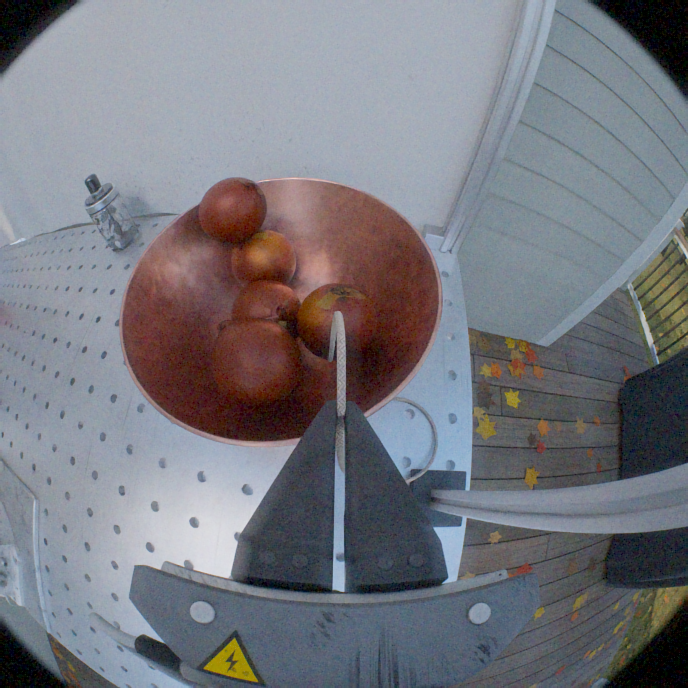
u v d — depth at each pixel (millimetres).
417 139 269
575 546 771
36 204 337
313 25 147
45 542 161
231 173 356
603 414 1090
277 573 51
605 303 1486
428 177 315
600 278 752
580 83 229
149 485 233
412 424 280
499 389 1150
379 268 302
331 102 244
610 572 582
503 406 1113
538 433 1053
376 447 99
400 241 274
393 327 267
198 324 292
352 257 324
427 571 52
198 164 330
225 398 242
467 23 110
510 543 832
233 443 162
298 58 189
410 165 305
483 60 148
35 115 135
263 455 260
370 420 281
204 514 227
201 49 163
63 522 186
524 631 583
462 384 302
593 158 392
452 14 105
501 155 231
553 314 1032
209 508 231
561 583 684
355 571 54
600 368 1224
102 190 287
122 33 92
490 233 776
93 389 282
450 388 299
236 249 277
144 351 209
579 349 1274
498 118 190
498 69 151
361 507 73
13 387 253
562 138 397
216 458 255
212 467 250
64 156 255
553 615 592
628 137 260
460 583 53
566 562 739
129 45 117
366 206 288
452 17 109
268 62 193
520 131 442
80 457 232
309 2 117
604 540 748
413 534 63
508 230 737
